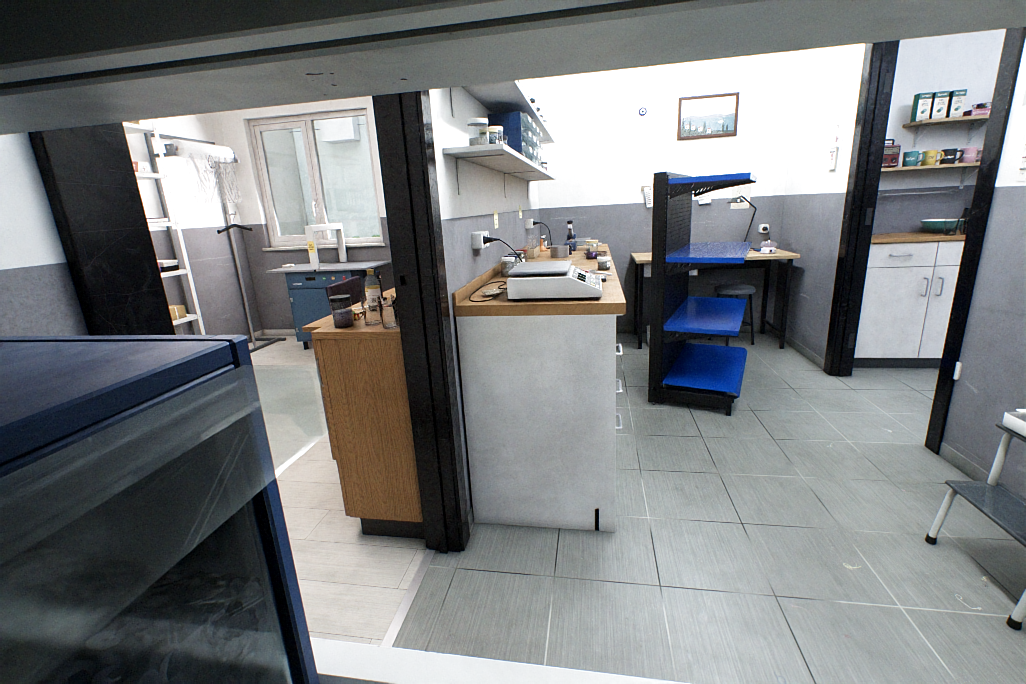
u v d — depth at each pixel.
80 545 0.196
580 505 1.779
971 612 1.369
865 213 2.856
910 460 2.139
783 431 2.462
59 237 0.441
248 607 0.168
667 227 2.605
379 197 4.509
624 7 0.120
